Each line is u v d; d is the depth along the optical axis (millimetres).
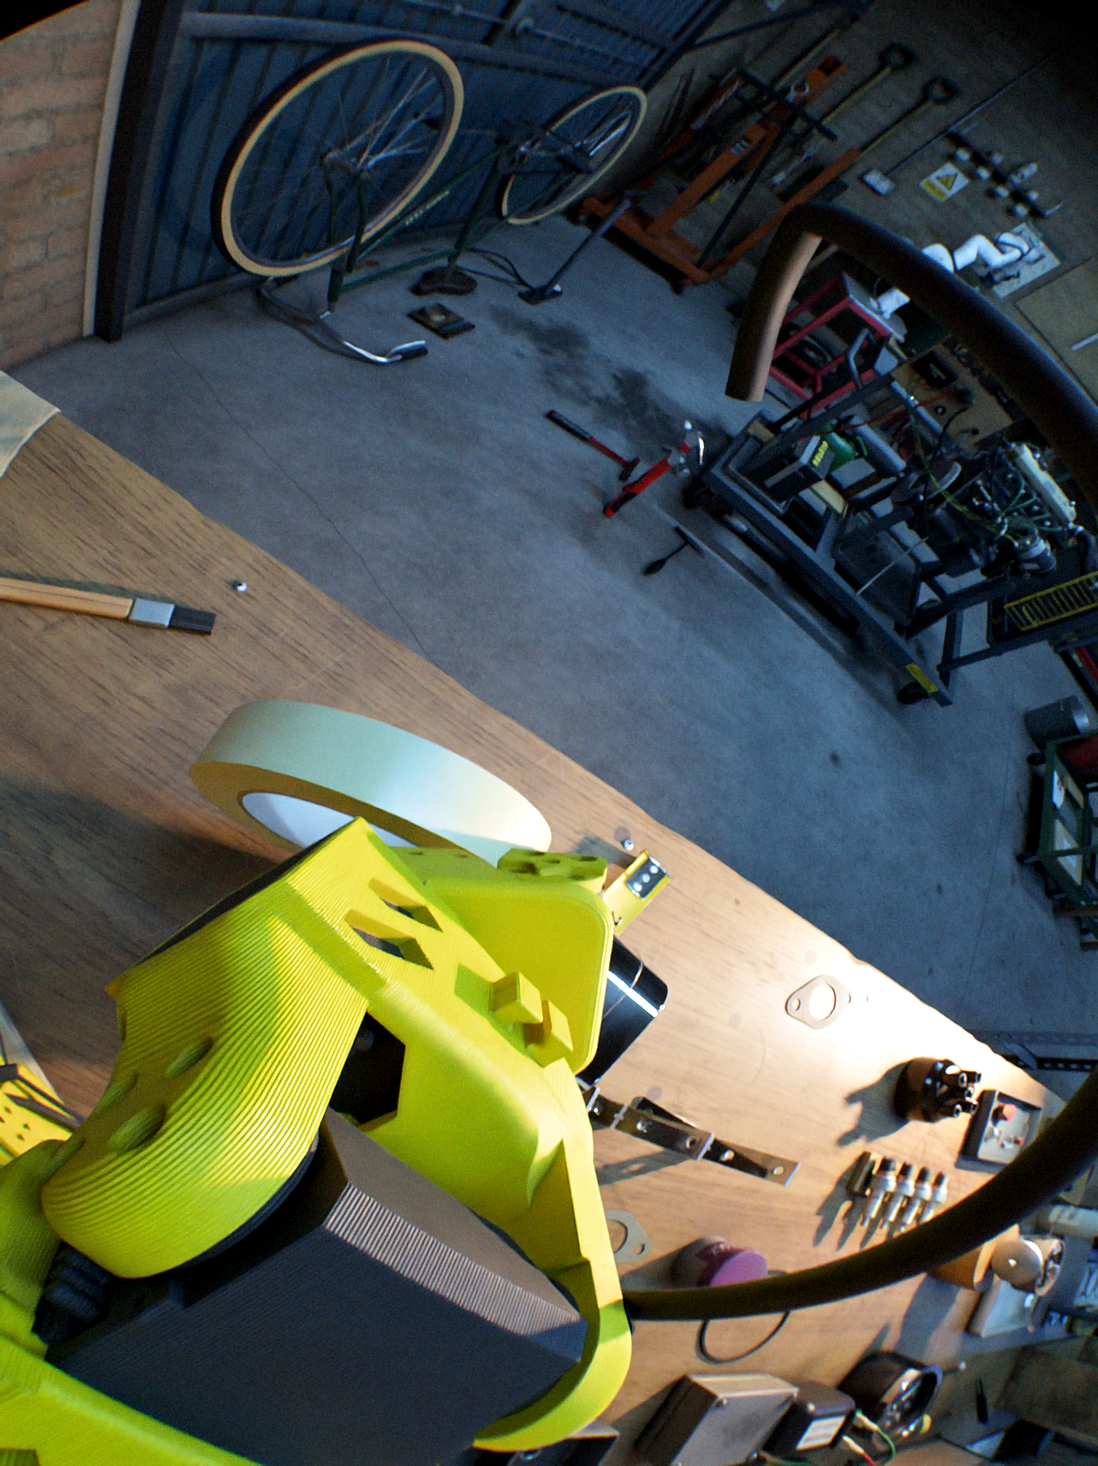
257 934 58
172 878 267
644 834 400
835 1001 447
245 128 615
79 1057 222
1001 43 1167
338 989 60
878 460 1919
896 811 2085
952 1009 2012
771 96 1499
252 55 631
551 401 1827
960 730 2503
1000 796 2567
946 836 2227
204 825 281
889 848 2012
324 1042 51
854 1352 368
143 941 253
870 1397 322
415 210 1198
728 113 1962
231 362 1321
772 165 2154
